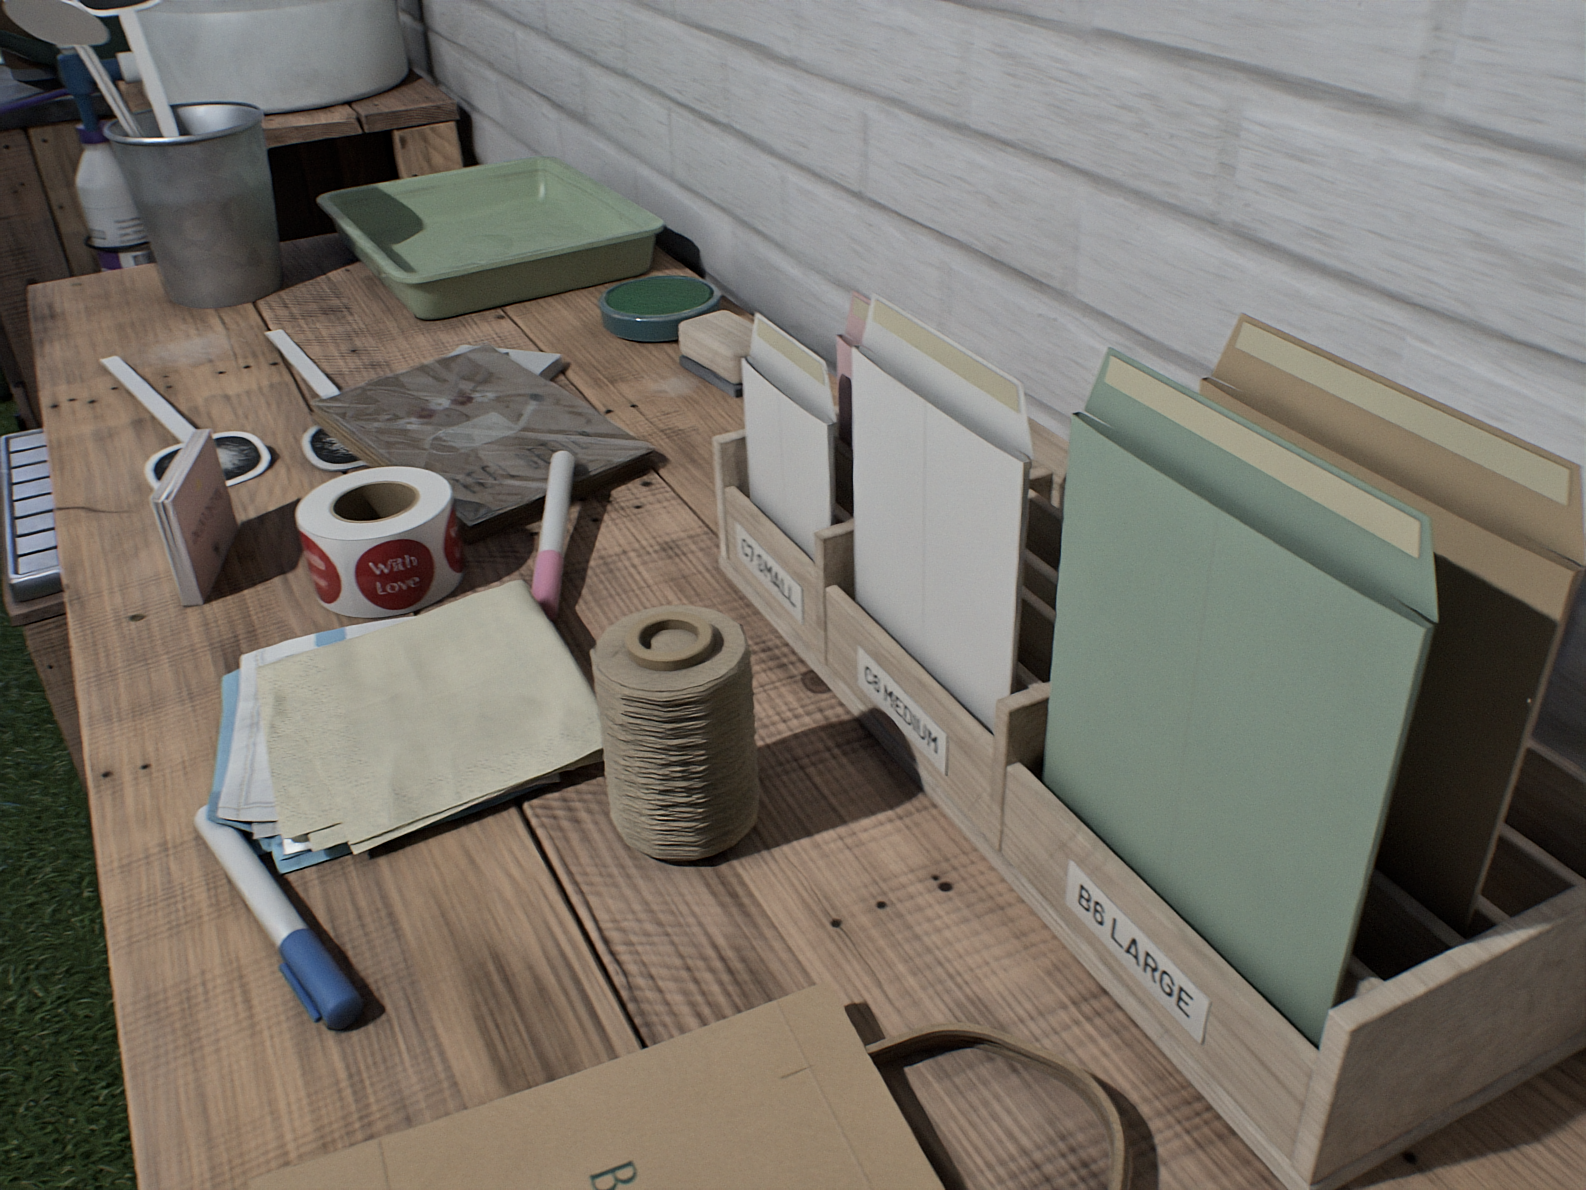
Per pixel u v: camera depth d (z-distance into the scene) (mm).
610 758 521
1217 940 430
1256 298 580
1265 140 549
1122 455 405
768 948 498
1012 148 706
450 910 519
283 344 980
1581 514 340
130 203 1835
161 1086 456
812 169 901
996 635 503
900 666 559
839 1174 407
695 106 1041
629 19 1111
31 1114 1534
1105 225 653
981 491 483
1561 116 438
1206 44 564
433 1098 449
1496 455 357
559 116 1349
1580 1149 420
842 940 500
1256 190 561
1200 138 582
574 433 815
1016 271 733
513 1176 410
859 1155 412
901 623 570
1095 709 456
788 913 512
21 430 2048
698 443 840
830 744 594
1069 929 491
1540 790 440
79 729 1754
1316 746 365
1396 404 381
